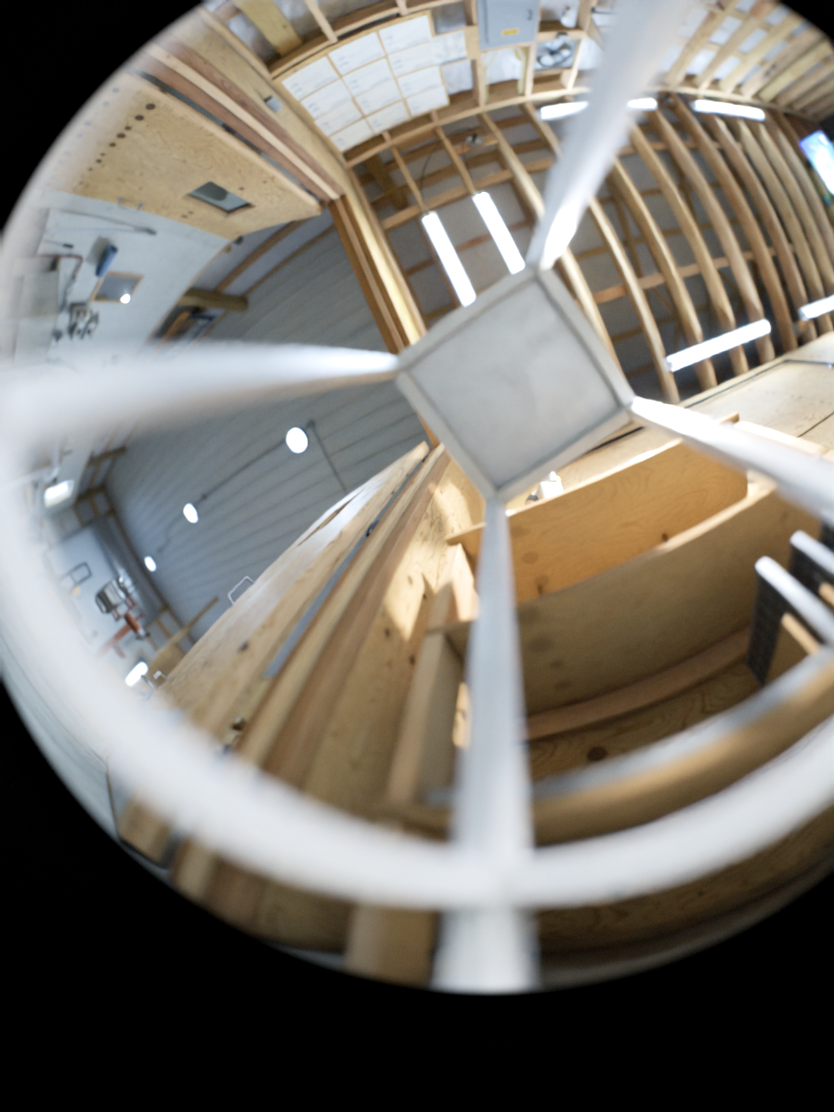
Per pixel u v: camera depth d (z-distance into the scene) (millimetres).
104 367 73
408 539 853
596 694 573
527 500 1191
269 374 213
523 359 621
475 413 652
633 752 428
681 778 150
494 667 254
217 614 4677
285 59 489
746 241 3320
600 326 2112
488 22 625
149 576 4645
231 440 3619
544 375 628
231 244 2034
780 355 4469
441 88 1200
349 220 1598
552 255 464
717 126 1472
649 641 524
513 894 55
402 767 265
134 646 3272
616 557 842
